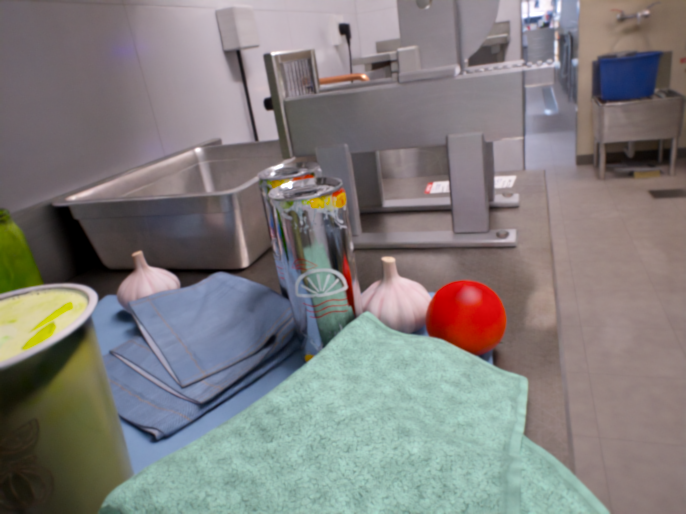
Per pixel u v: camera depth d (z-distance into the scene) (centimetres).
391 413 25.8
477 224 56.8
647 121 332.2
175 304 48.9
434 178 85.5
